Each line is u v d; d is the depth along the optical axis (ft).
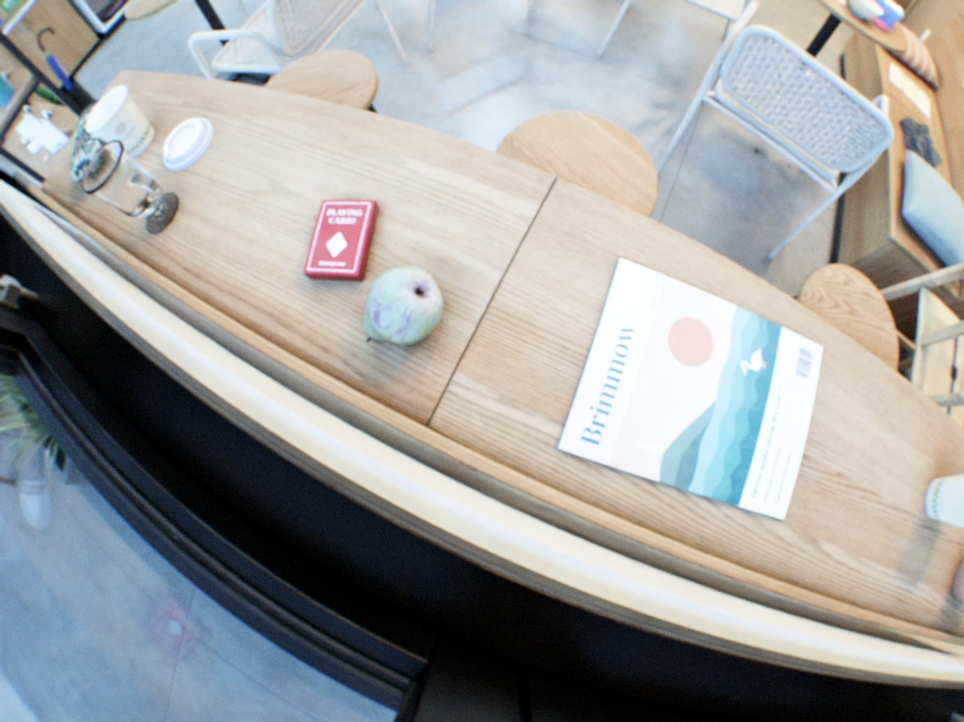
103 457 0.713
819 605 1.245
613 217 1.587
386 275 1.316
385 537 0.846
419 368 1.485
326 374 1.410
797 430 1.438
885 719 0.722
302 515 0.849
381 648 0.675
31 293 0.903
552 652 0.806
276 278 1.538
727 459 1.421
